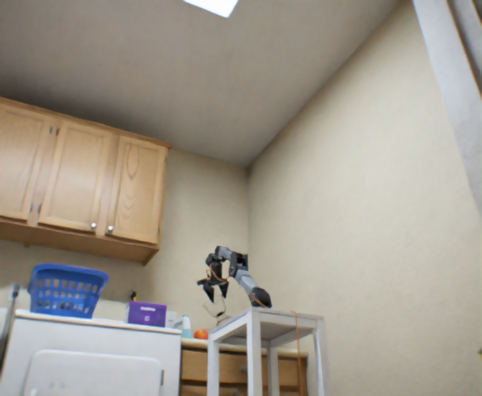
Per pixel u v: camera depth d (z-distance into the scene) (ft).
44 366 5.728
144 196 9.260
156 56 8.892
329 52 8.832
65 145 9.006
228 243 10.874
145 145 9.800
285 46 8.698
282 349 7.847
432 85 6.745
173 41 8.580
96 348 6.180
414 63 7.201
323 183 8.780
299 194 9.496
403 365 6.106
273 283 9.663
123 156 9.447
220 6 7.663
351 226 7.731
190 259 10.242
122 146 9.535
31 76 9.330
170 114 10.367
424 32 3.558
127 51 8.781
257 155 11.763
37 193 8.362
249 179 11.945
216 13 8.053
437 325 5.761
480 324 5.241
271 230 10.253
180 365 7.075
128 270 9.500
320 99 9.567
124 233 8.673
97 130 9.446
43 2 7.841
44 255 8.899
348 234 7.757
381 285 6.795
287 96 9.882
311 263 8.559
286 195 9.983
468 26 3.170
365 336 6.865
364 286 7.122
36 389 5.563
